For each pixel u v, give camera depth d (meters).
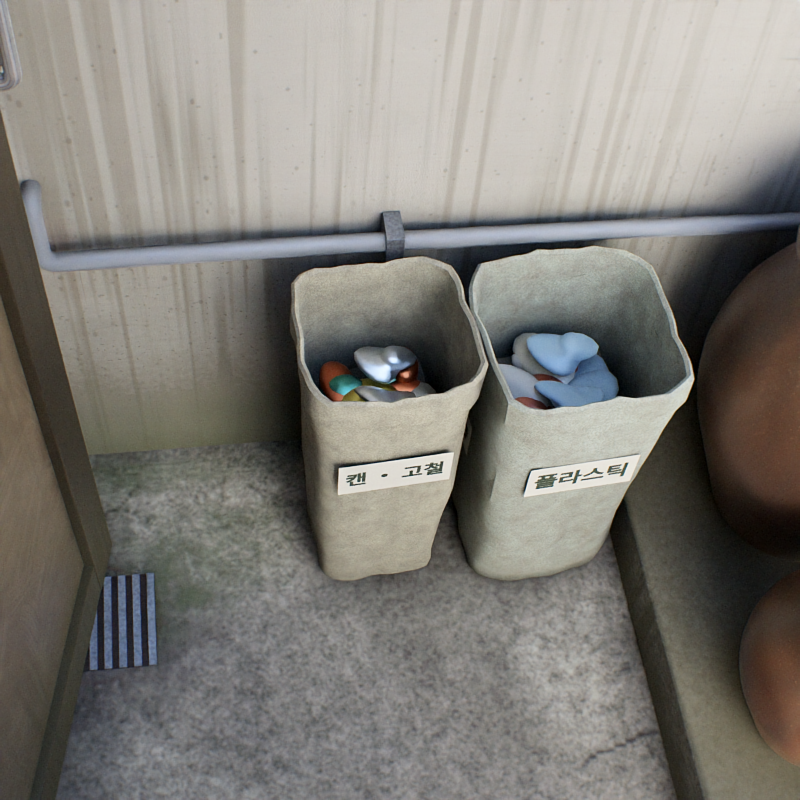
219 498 1.928
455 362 1.615
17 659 1.439
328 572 1.841
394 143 1.498
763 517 1.638
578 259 1.619
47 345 1.397
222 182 1.510
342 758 1.700
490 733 1.737
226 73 1.372
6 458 1.330
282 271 1.662
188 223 1.561
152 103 1.391
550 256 1.607
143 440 1.944
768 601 1.530
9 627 1.396
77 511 1.617
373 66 1.394
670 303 1.843
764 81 1.493
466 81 1.432
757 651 1.496
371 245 1.577
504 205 1.617
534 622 1.843
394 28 1.353
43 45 1.302
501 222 1.643
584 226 1.616
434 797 1.677
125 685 1.738
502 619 1.842
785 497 1.546
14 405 1.341
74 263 1.525
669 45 1.427
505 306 1.666
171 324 1.720
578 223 1.619
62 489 1.571
